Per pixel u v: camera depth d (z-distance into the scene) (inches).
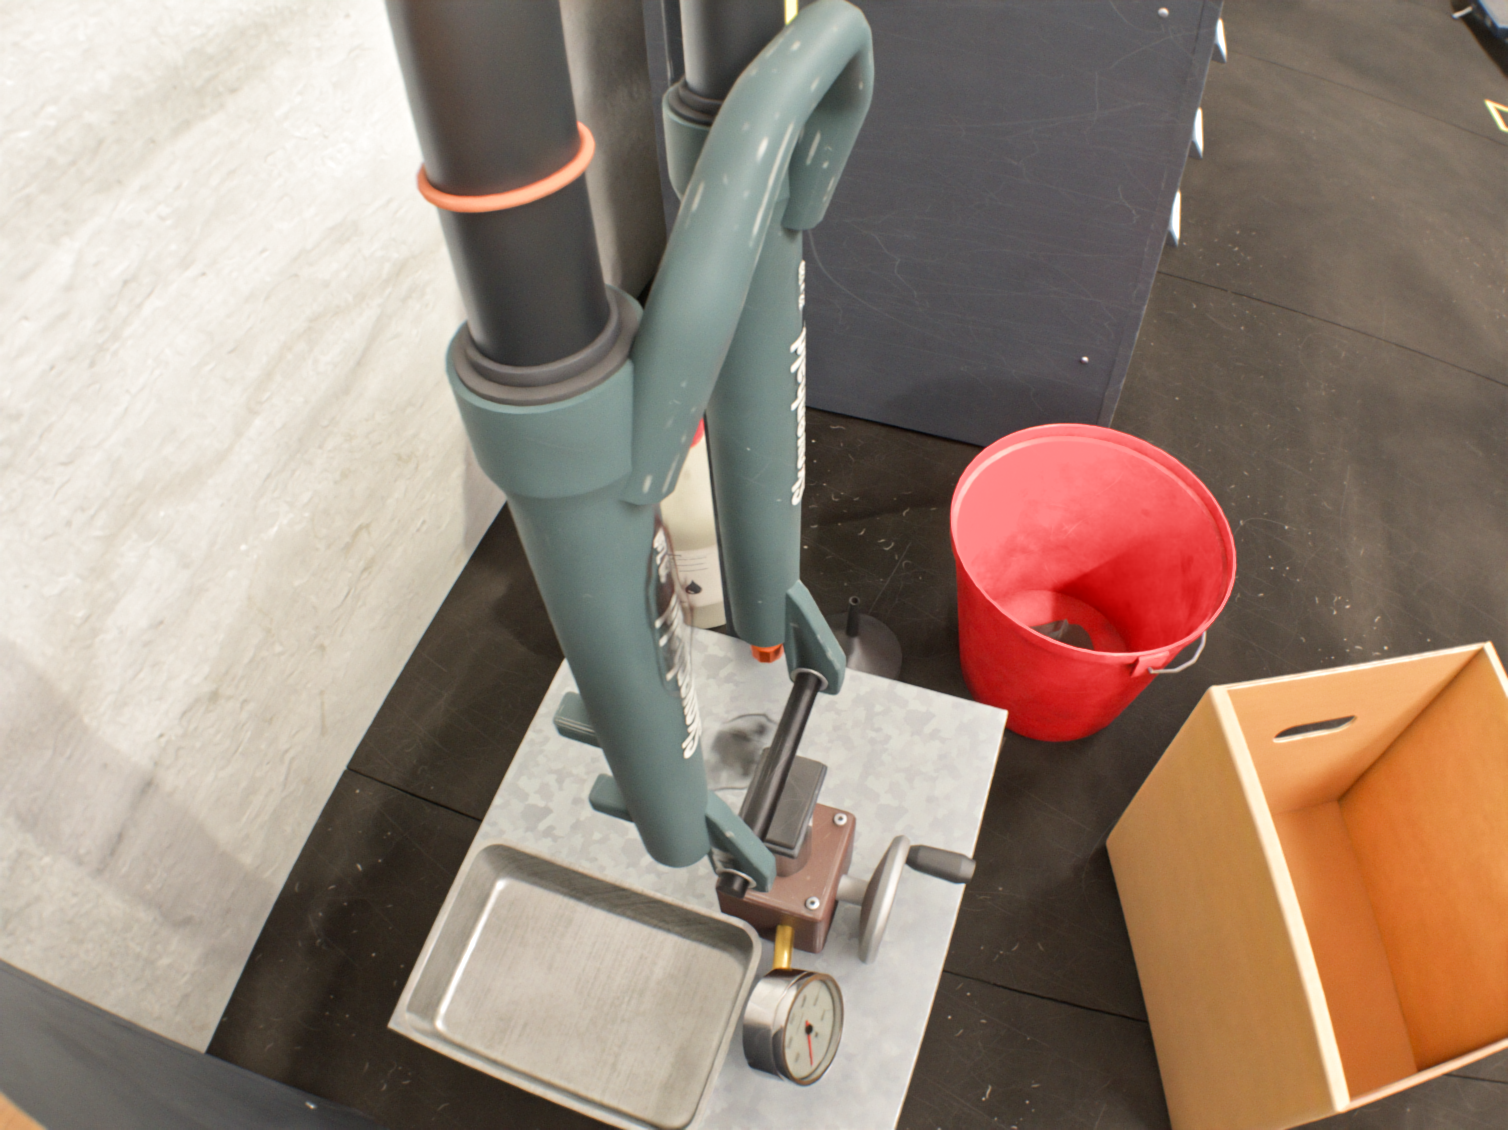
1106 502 42.64
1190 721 30.73
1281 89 82.71
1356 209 69.60
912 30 34.89
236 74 24.73
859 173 41.33
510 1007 25.43
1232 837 28.12
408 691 44.95
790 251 12.95
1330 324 60.22
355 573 39.95
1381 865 36.79
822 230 44.50
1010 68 34.92
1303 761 35.67
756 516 17.14
